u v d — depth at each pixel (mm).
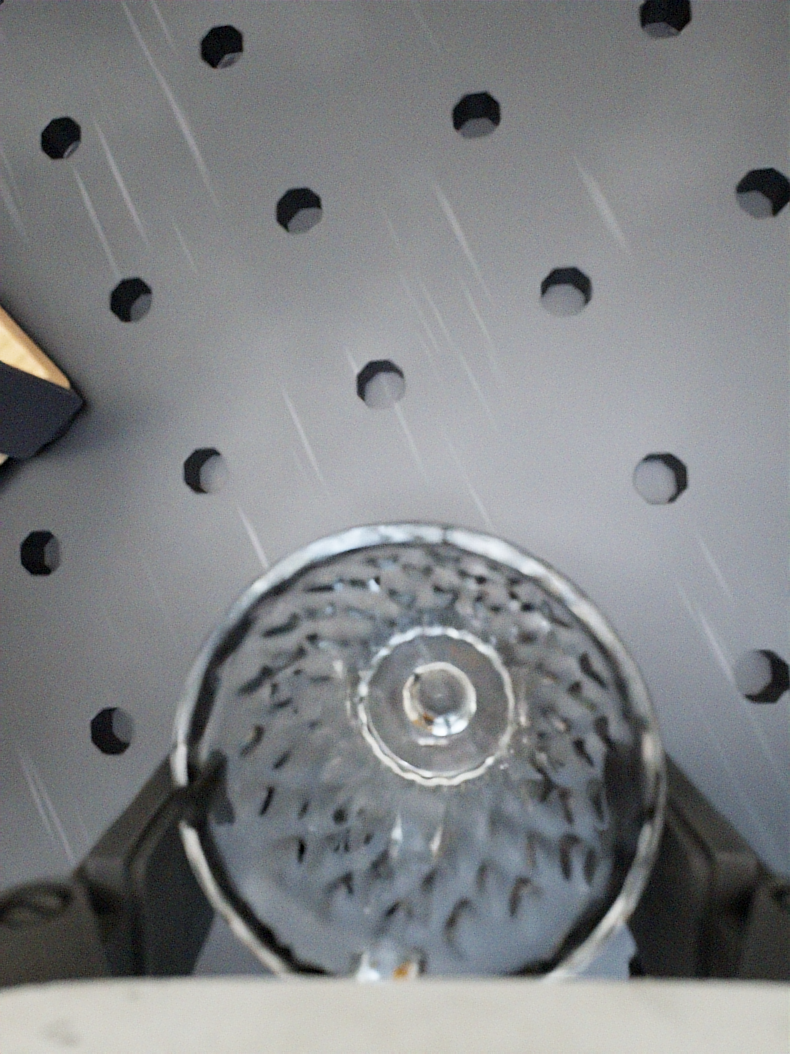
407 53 197
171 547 199
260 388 198
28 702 203
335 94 199
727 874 97
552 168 189
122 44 209
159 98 206
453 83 194
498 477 188
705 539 179
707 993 67
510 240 190
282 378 197
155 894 106
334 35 200
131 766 198
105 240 207
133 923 102
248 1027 63
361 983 69
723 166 183
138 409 203
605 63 189
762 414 179
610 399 184
